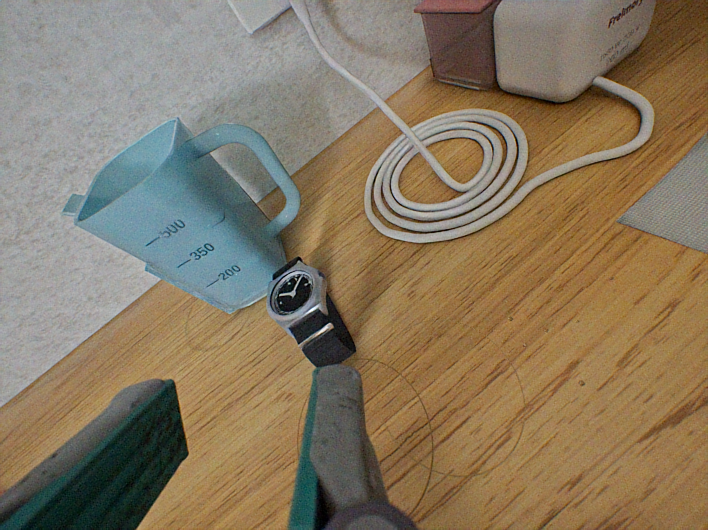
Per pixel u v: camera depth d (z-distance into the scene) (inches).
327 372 3.14
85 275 11.99
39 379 12.97
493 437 5.51
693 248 5.83
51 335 12.61
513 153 8.72
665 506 4.29
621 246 6.39
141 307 12.77
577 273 6.45
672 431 4.65
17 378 12.89
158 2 8.93
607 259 6.36
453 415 5.96
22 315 11.68
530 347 6.06
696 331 5.17
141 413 2.88
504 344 6.28
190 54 9.91
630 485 4.53
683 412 4.71
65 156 9.78
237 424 7.83
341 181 11.82
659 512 4.28
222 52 10.28
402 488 5.65
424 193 9.61
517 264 7.10
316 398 2.83
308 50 11.50
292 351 8.37
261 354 8.76
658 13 9.73
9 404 12.86
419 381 6.57
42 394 12.25
